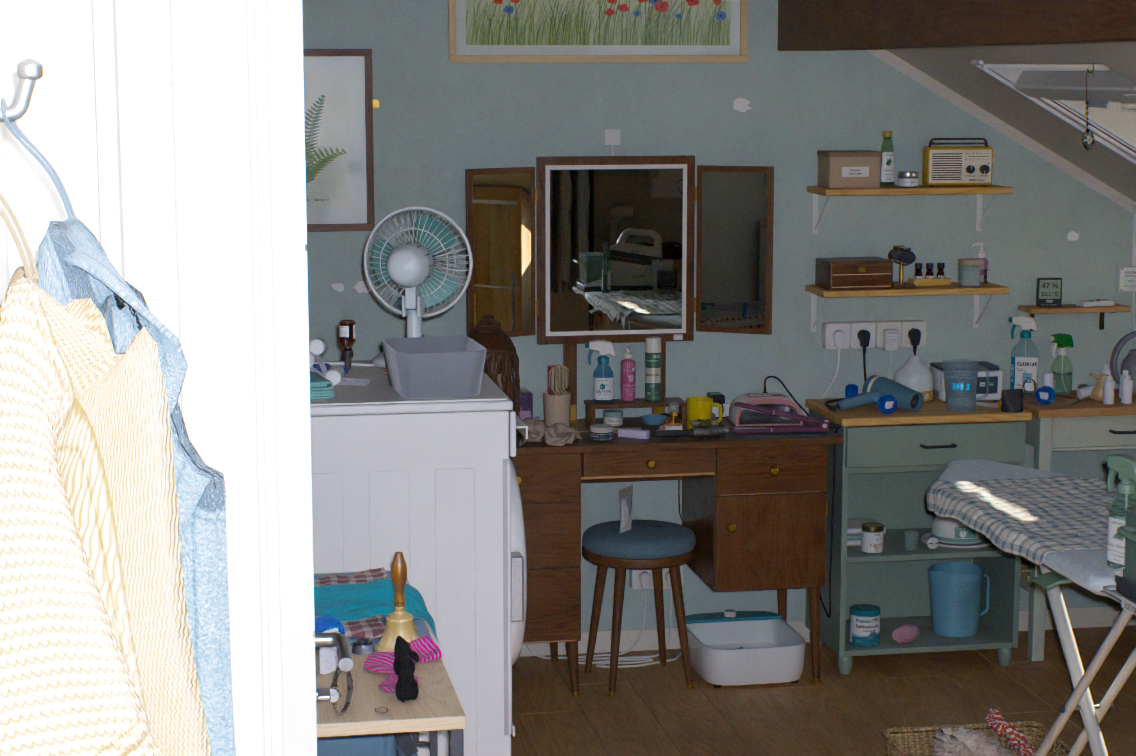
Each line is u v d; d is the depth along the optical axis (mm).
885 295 6267
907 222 6455
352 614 3459
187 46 1602
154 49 1612
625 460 5924
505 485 3890
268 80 1691
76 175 1377
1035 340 6590
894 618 6591
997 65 5764
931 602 6398
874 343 6446
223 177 1622
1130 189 6415
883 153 6316
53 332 820
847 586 6564
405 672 3027
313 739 1865
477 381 3893
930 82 6399
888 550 6267
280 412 1816
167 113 1621
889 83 6377
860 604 6319
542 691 6078
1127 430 6335
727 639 6459
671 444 5920
